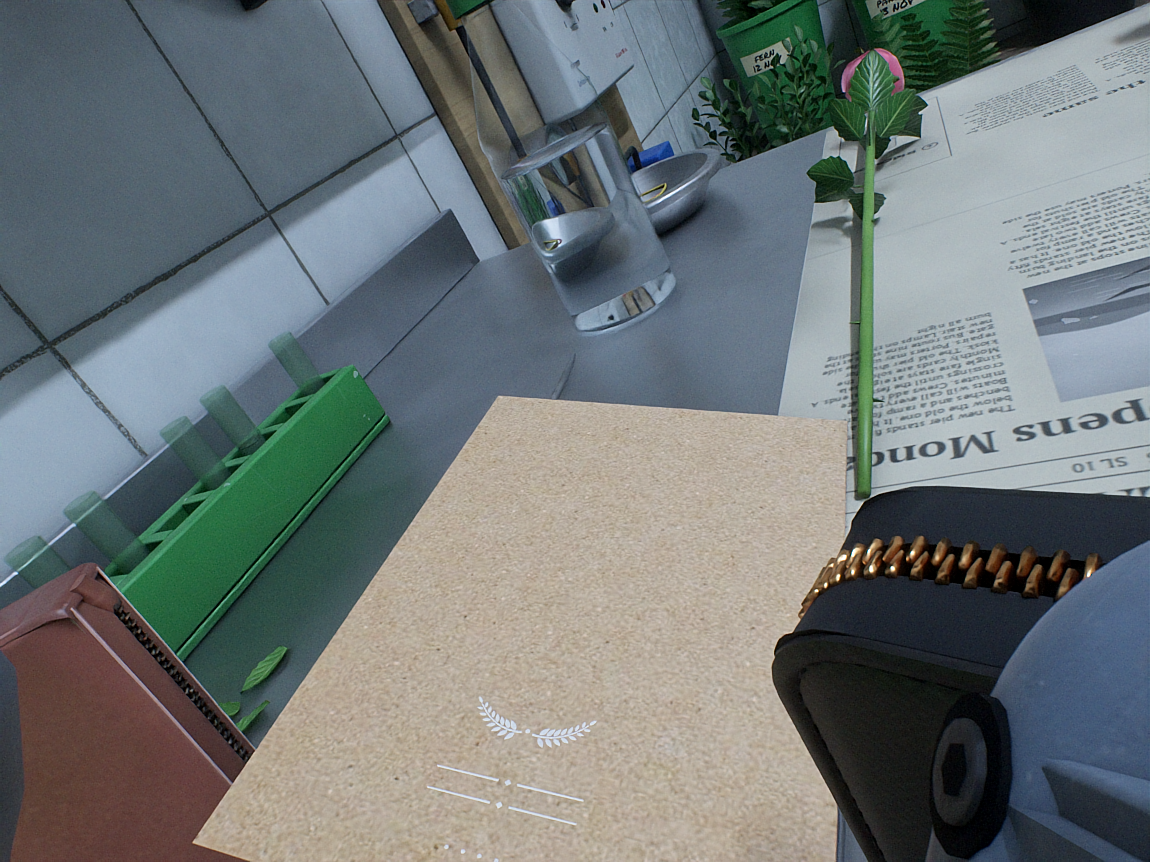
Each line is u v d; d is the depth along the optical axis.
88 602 0.176
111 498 0.420
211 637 0.353
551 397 0.374
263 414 0.516
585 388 0.392
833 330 0.317
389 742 0.176
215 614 0.361
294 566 0.375
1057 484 0.196
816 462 0.243
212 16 0.561
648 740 0.169
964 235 0.333
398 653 0.197
